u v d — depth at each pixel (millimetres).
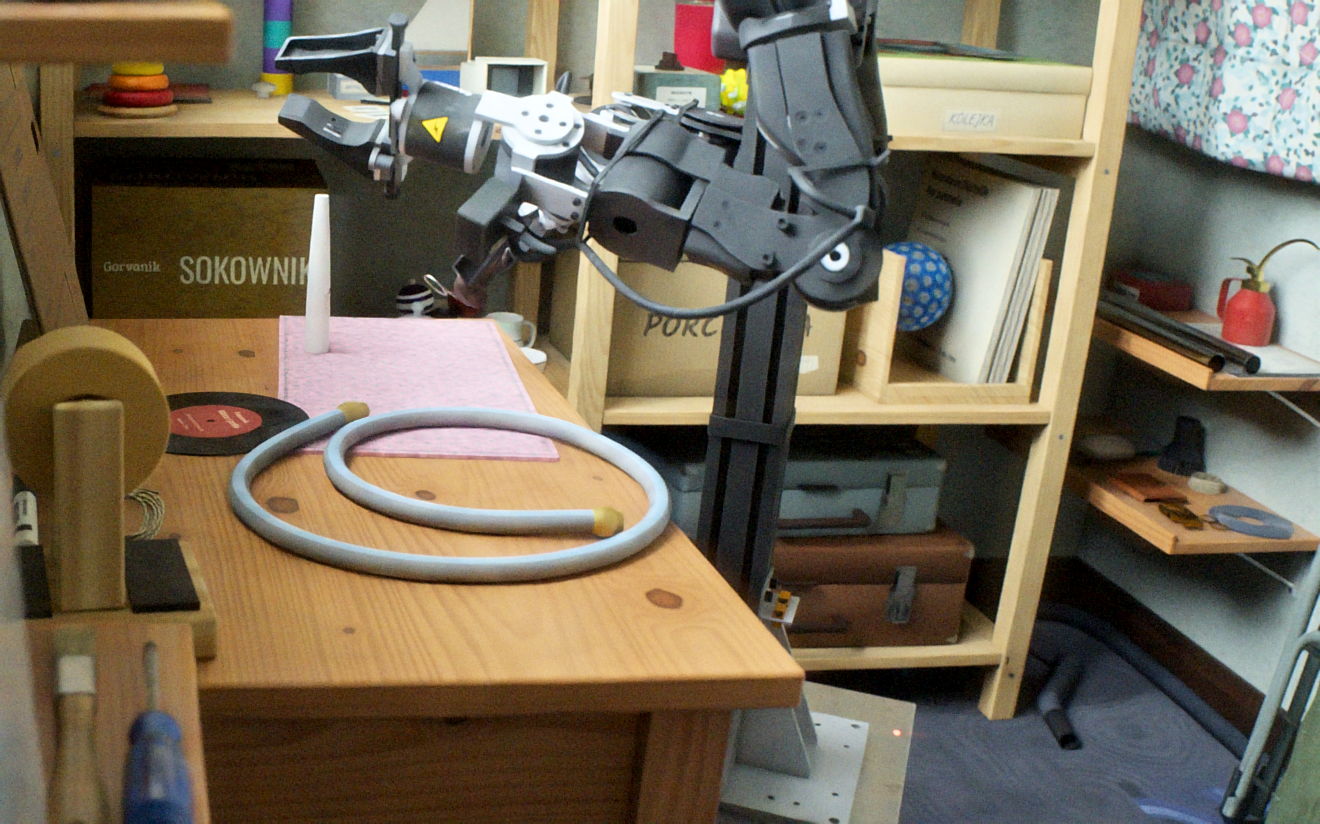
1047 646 2497
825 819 1223
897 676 2471
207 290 2145
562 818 987
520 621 974
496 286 2523
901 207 2499
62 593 909
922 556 2259
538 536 1108
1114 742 2248
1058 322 2138
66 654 750
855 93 956
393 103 1067
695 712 946
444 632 959
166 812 586
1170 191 2431
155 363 1526
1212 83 2071
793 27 964
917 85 2026
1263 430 2210
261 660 922
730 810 1251
